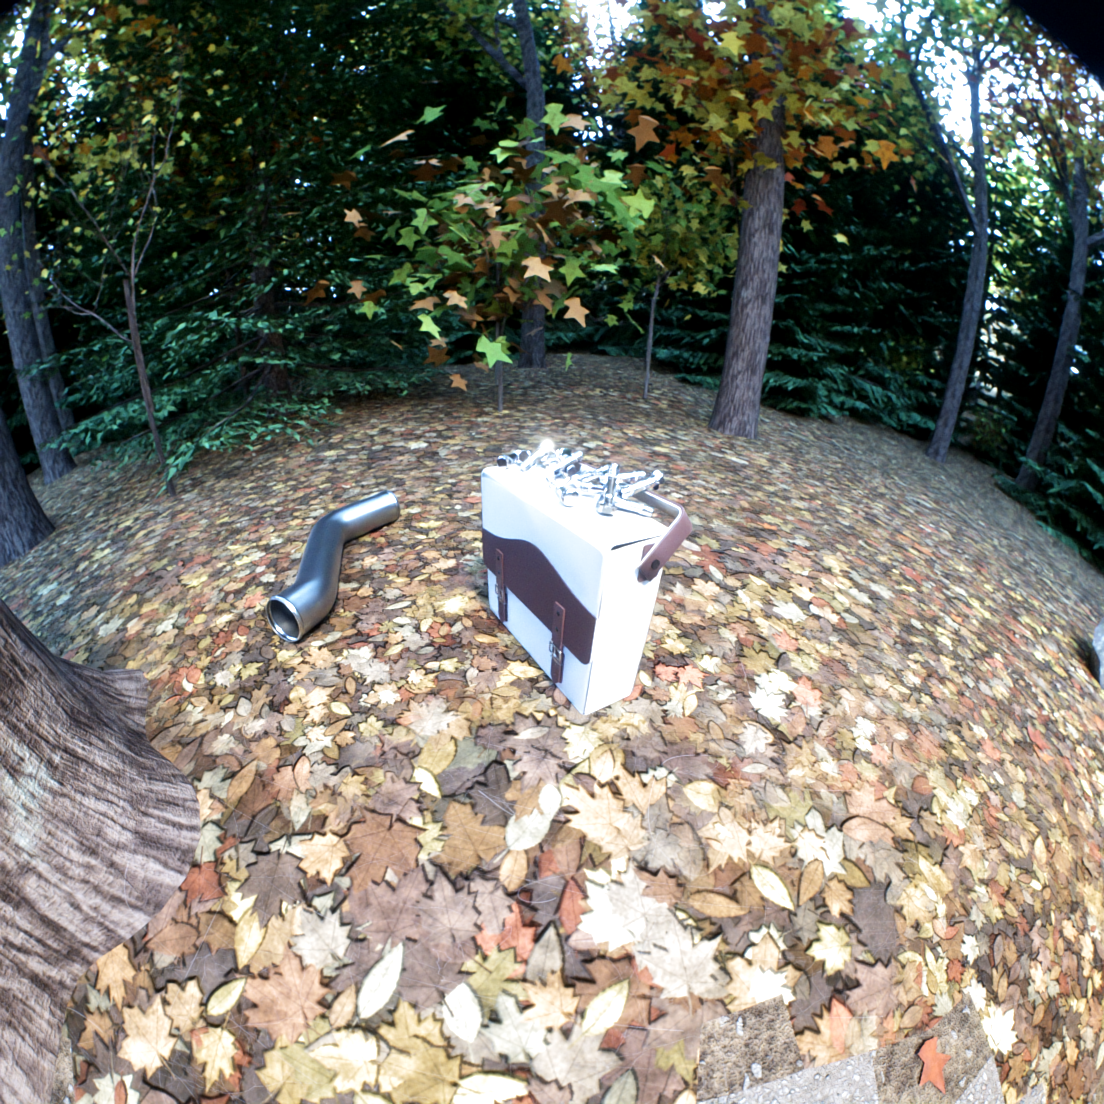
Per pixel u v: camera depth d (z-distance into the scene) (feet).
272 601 2.601
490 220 5.985
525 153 4.012
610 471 1.717
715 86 3.088
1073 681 2.361
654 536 1.684
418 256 5.844
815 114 3.194
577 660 2.117
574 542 1.778
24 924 0.793
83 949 0.994
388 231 5.504
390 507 4.007
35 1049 0.569
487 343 5.098
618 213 3.777
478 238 6.000
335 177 4.604
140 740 1.875
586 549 1.718
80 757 1.290
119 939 1.126
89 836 1.162
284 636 2.711
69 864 1.036
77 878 1.051
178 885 1.399
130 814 1.393
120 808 1.360
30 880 0.865
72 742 1.285
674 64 3.394
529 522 2.061
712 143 4.827
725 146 4.733
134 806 1.438
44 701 1.186
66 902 0.979
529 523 2.065
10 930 0.729
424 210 6.056
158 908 1.290
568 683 2.281
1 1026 0.496
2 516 4.473
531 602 2.320
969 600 3.554
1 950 0.659
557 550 1.922
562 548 1.875
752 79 2.802
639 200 4.799
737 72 3.076
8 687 0.983
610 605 1.817
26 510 4.990
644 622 2.020
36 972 0.768
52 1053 0.626
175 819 1.567
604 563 1.642
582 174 4.306
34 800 0.985
